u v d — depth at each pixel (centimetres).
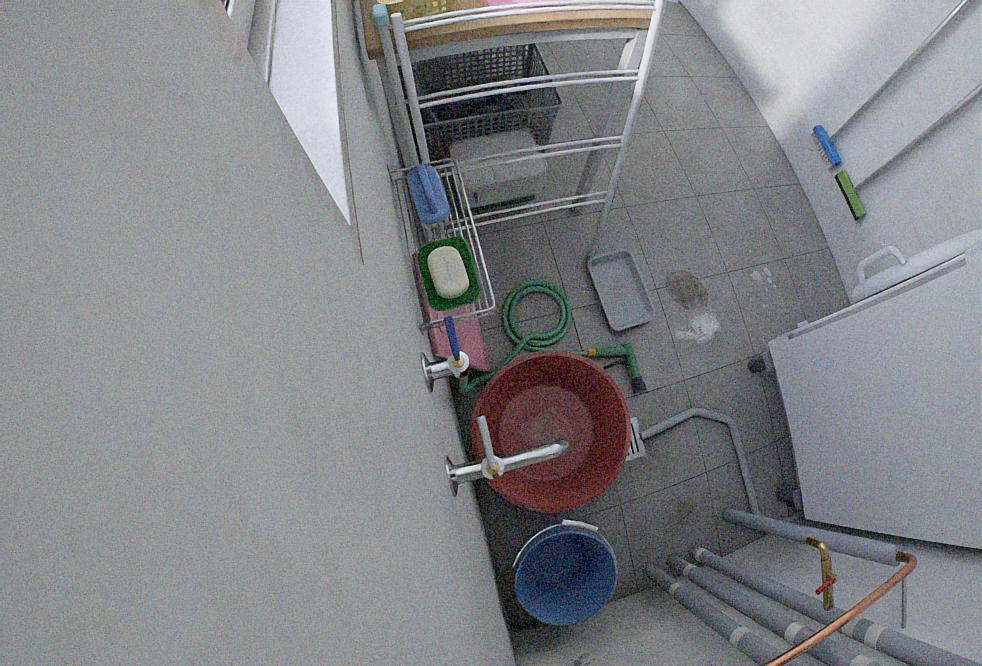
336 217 27.1
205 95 10.2
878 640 36.3
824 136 115.6
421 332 71.2
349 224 31.7
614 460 108.8
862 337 71.4
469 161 87.0
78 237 5.1
